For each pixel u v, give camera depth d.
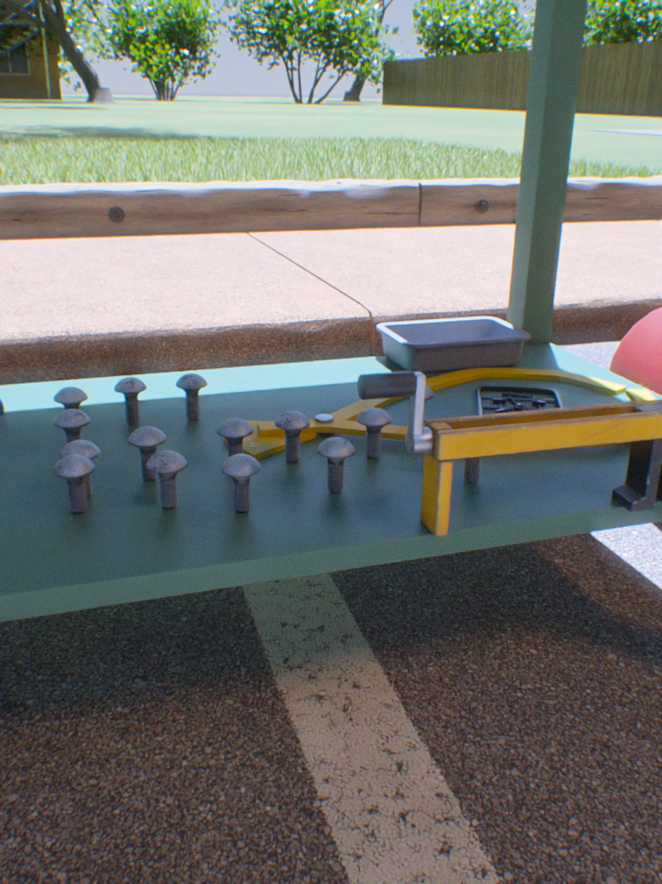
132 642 0.874
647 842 0.649
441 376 1.023
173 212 2.701
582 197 3.122
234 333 1.720
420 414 0.631
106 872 0.617
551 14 1.038
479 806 0.679
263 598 0.954
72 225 2.622
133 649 0.863
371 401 0.935
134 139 7.801
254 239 2.649
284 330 1.751
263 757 0.726
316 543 0.650
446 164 5.274
